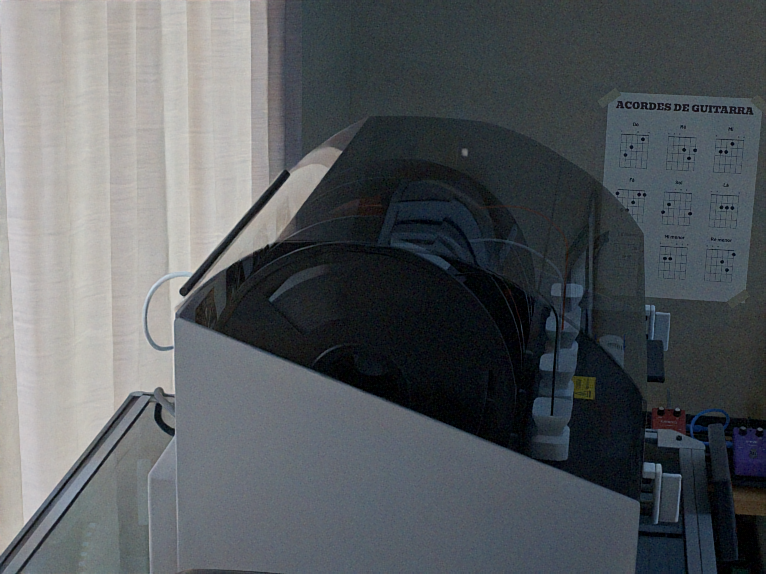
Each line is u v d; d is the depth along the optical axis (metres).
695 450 1.419
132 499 1.508
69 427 1.361
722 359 3.442
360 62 3.366
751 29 3.237
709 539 1.256
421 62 3.348
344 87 3.316
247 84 1.936
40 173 1.289
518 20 3.296
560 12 3.280
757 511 3.156
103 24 1.379
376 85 3.375
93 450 1.396
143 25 1.537
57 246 1.312
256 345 1.055
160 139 1.575
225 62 1.836
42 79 1.270
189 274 1.229
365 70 3.370
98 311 1.440
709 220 3.358
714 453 1.335
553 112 3.340
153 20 1.536
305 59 2.878
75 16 1.348
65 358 1.342
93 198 1.412
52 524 1.256
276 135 2.155
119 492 1.464
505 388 1.039
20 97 1.268
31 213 1.295
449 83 3.353
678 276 3.401
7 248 1.202
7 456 1.238
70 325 1.340
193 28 1.731
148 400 1.503
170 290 1.701
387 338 1.041
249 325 1.052
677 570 1.217
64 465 1.366
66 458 1.366
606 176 3.362
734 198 3.338
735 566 3.278
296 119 2.241
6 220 1.197
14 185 1.292
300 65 2.228
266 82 2.038
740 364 3.439
